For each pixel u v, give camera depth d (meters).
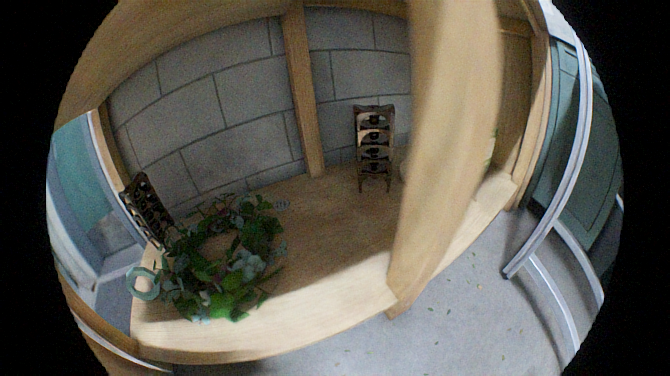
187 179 0.527
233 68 0.420
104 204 0.393
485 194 0.496
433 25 0.078
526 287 0.304
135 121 0.314
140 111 0.311
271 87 0.510
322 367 0.294
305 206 0.551
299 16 0.350
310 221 0.497
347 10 0.430
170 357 0.155
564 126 0.231
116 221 0.476
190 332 0.229
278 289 0.339
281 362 0.302
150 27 0.085
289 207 0.554
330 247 0.421
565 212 0.300
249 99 0.500
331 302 0.311
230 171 0.597
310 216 0.513
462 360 0.232
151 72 0.268
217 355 0.203
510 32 0.237
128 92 0.242
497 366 0.162
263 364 0.292
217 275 0.320
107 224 0.432
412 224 0.200
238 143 0.561
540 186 0.434
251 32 0.373
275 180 0.699
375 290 0.321
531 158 0.422
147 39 0.112
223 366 0.264
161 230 0.428
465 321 0.318
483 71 0.075
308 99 0.516
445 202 0.143
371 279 0.342
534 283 0.296
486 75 0.078
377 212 0.499
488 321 0.288
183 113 0.413
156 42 0.150
